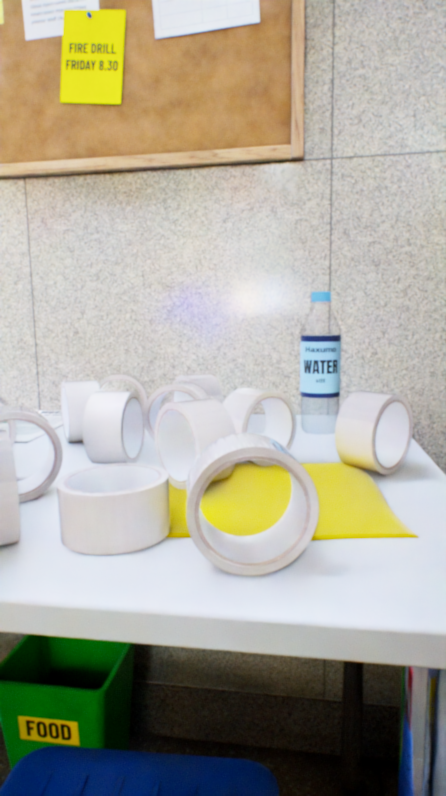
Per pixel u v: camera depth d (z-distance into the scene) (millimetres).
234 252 1017
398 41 921
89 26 981
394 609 332
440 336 980
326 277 997
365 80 938
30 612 350
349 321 1002
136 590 361
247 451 367
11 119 1032
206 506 520
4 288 1101
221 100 966
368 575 377
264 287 1017
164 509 442
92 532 413
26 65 1013
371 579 371
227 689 1154
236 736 1154
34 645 1072
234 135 972
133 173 1025
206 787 533
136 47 976
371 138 950
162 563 400
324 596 349
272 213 995
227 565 377
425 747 374
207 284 1034
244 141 970
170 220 1027
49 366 1110
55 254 1073
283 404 671
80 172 1030
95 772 552
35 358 1113
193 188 1011
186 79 971
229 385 1056
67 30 989
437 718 369
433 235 957
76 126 1014
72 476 462
